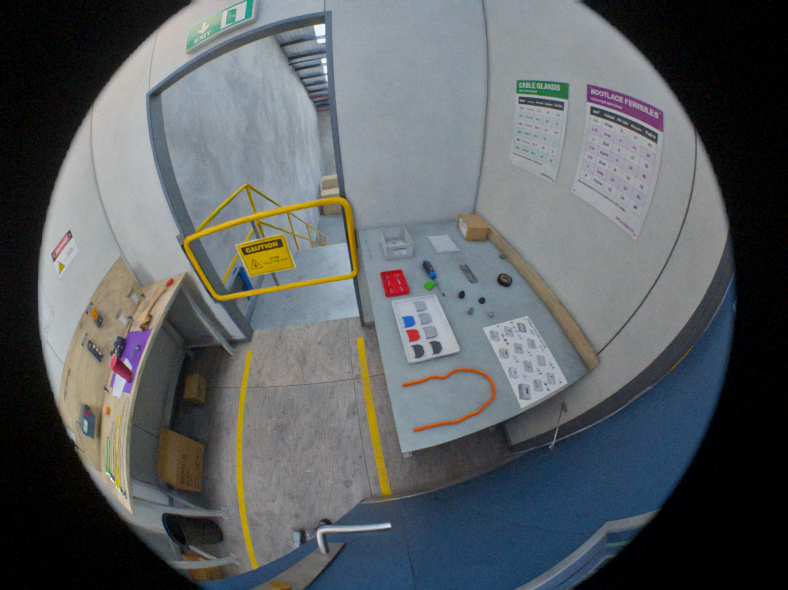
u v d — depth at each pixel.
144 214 0.693
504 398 0.508
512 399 0.502
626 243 0.347
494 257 0.970
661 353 0.220
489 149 0.899
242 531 0.534
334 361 1.547
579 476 0.176
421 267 0.922
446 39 0.494
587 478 0.147
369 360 1.552
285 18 0.295
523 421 0.910
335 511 0.790
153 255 0.890
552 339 0.626
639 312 0.320
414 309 0.754
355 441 1.132
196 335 1.486
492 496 0.342
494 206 1.009
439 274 0.887
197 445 0.872
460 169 1.021
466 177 1.057
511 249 0.919
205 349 1.566
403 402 0.528
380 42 0.504
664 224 0.190
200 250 1.078
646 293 0.291
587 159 0.395
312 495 0.854
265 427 1.150
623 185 0.298
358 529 0.201
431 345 0.643
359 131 0.818
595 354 0.491
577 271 0.573
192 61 0.256
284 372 1.469
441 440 0.447
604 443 0.225
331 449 1.088
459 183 1.079
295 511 0.755
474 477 0.737
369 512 0.494
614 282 0.415
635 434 0.135
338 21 0.382
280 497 0.809
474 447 1.056
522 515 0.165
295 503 0.797
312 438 1.132
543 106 0.460
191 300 1.090
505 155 0.800
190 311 1.293
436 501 0.492
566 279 0.633
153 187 0.629
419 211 1.168
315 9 0.296
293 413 1.246
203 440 0.972
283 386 1.387
